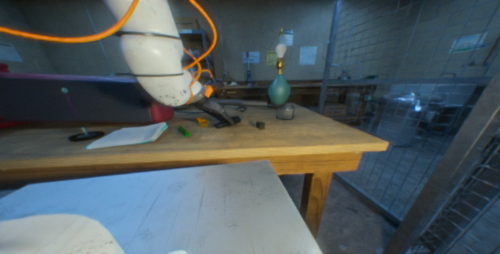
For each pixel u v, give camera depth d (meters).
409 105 1.516
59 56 2.381
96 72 2.514
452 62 2.013
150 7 0.203
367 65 2.778
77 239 0.067
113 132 0.478
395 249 0.602
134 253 0.115
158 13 0.214
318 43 2.563
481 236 0.737
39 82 0.473
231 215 0.146
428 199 0.480
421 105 1.460
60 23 2.208
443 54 2.096
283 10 2.331
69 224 0.074
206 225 0.137
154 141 0.418
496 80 0.337
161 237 0.127
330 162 0.408
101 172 0.370
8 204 0.166
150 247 0.119
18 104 0.496
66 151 0.365
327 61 1.092
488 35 1.708
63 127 0.576
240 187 0.185
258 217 0.144
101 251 0.062
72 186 0.193
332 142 0.387
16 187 0.371
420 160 1.433
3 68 0.578
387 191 1.045
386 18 2.475
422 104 1.451
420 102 1.461
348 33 2.530
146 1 0.197
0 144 0.418
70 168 0.359
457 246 0.695
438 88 1.706
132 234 0.130
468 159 0.398
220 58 2.556
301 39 2.519
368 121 2.810
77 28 2.247
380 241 0.723
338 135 0.435
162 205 0.160
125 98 0.512
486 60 1.713
